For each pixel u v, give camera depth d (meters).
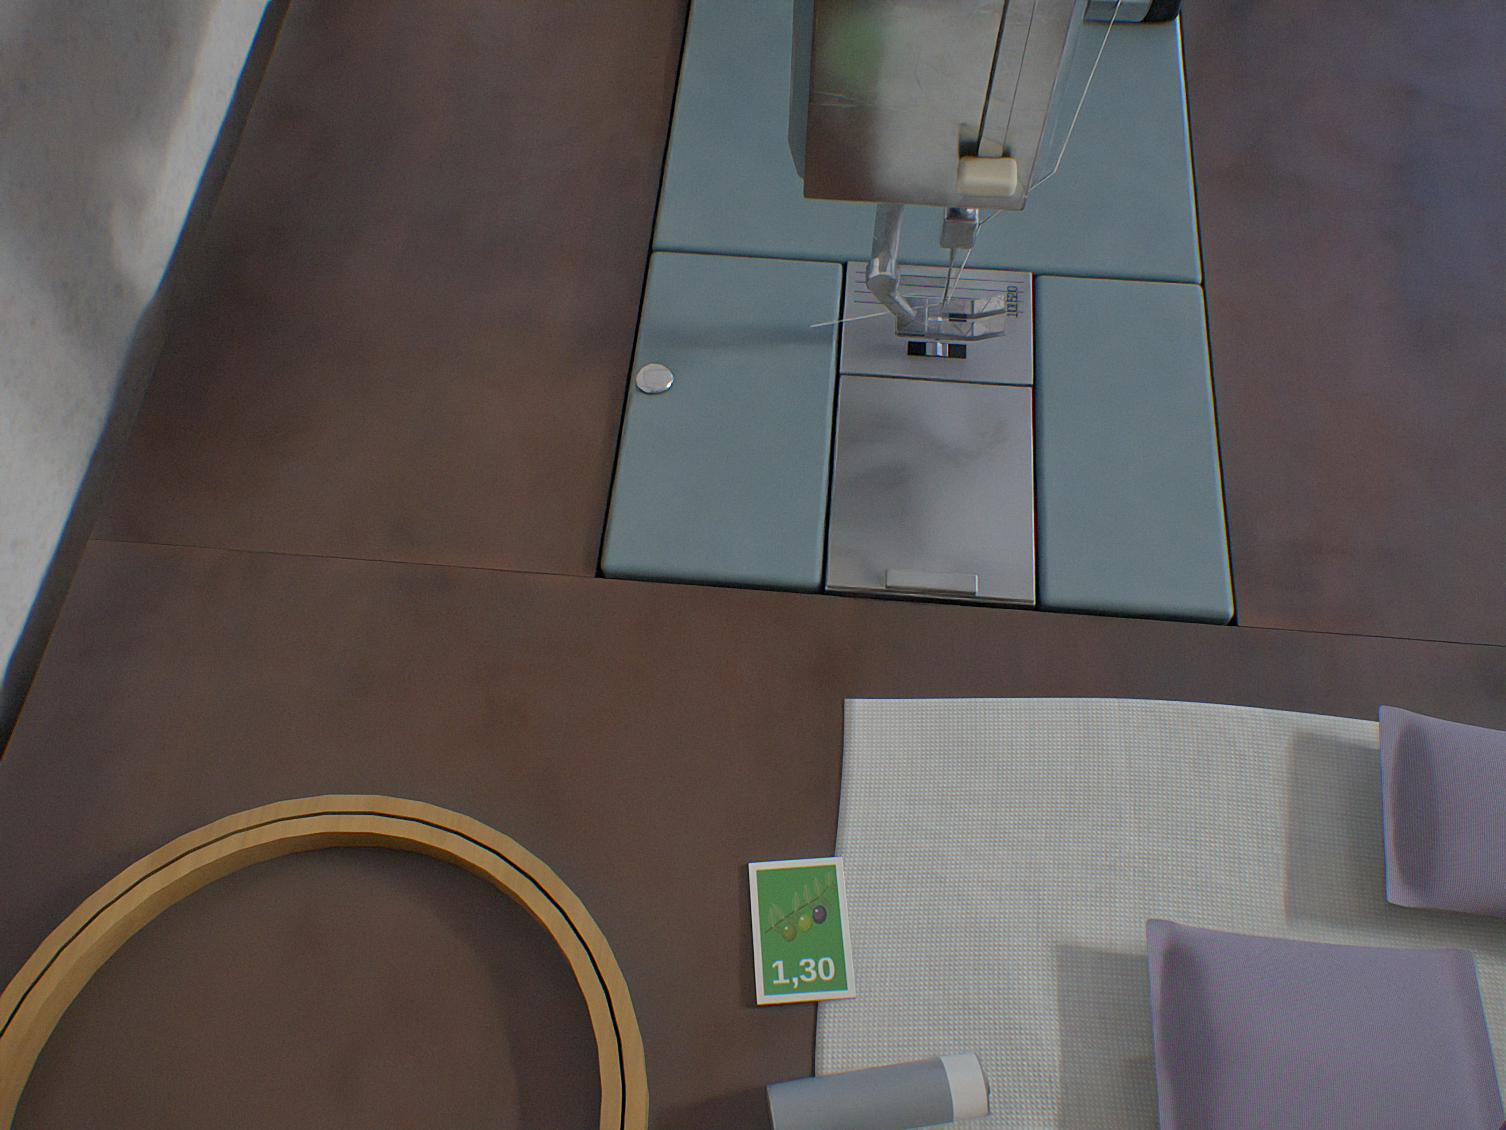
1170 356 0.440
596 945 0.339
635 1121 0.319
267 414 0.433
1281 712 0.382
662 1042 0.338
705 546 0.405
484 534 0.411
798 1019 0.341
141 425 0.431
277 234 0.471
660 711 0.382
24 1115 0.331
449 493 0.419
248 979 0.346
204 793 0.371
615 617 0.397
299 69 0.512
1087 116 0.494
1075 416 0.428
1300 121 0.498
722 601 0.400
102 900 0.345
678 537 0.406
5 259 0.381
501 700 0.384
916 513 0.411
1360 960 0.330
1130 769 0.374
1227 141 0.493
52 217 0.402
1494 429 0.431
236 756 0.376
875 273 0.408
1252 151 0.491
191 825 0.366
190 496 0.418
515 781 0.372
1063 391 0.433
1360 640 0.394
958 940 0.350
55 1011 0.339
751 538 0.406
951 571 0.401
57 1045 0.339
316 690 0.386
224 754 0.376
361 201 0.479
